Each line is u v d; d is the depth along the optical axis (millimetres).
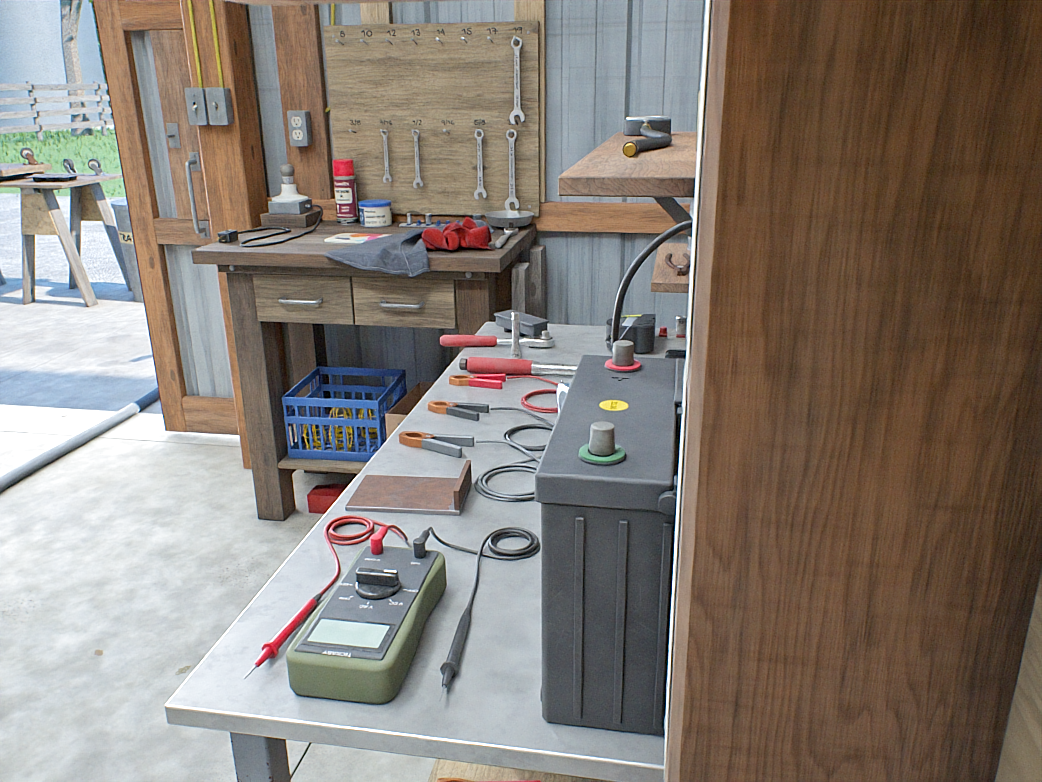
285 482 2683
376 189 2758
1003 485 319
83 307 5296
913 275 299
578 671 599
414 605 704
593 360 773
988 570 331
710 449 335
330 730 625
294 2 264
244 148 2685
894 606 343
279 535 2609
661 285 1628
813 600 349
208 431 3299
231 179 2704
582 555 567
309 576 812
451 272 2275
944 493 324
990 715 352
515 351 1434
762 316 314
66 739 1810
